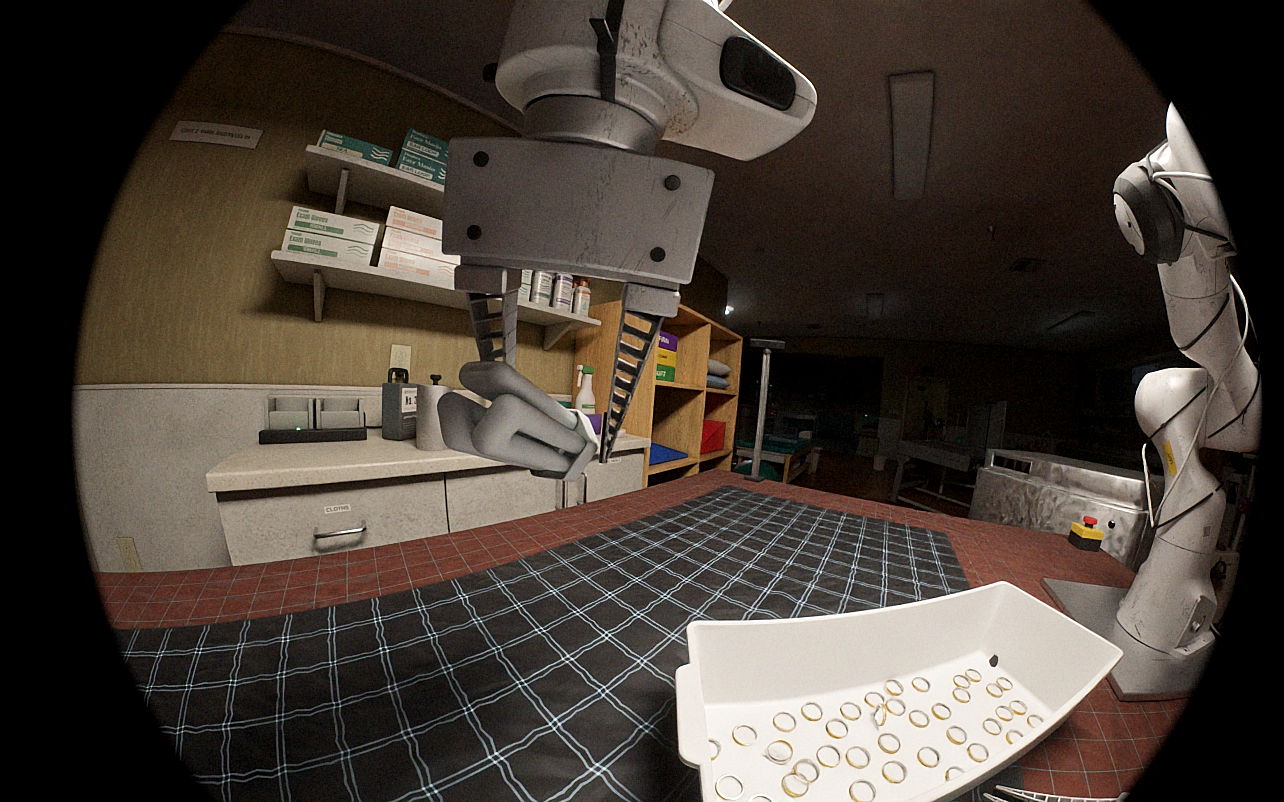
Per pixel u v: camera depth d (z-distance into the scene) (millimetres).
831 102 1237
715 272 2478
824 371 11330
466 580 347
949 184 1548
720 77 73
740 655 213
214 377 358
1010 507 787
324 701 116
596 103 77
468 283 115
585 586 387
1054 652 130
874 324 5625
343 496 408
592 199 99
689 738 116
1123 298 1458
